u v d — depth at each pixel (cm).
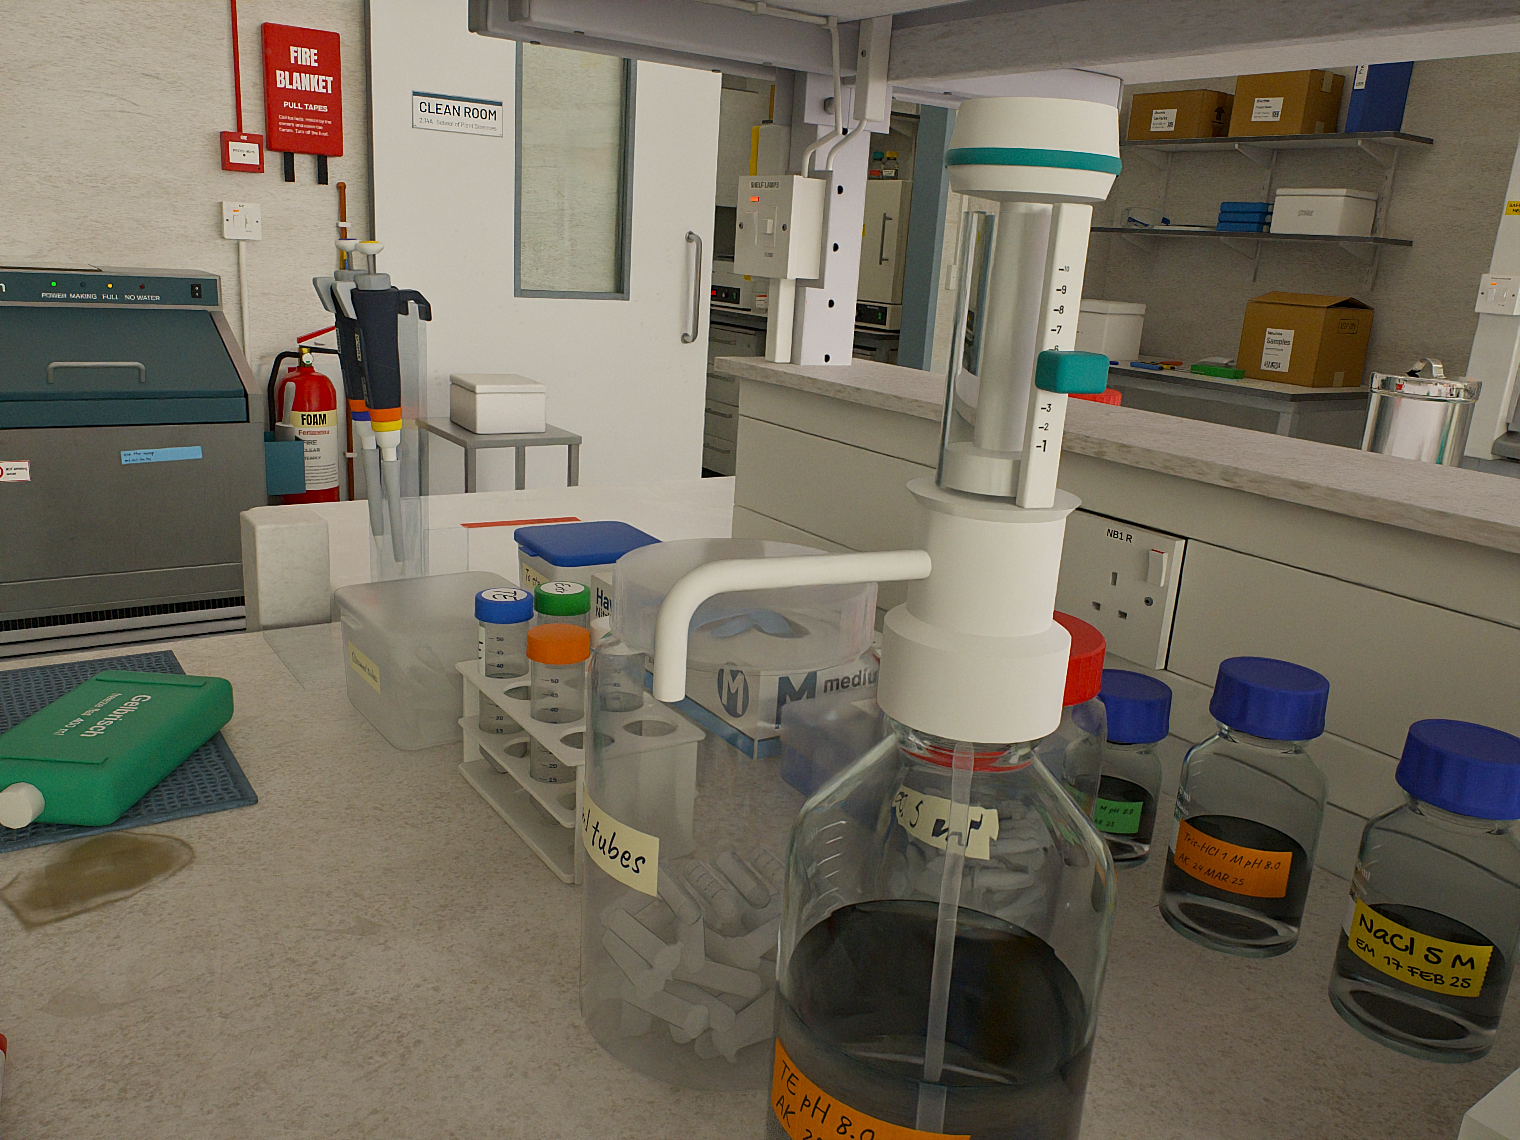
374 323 85.2
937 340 435.4
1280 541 70.5
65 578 240.1
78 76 271.8
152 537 247.1
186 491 248.4
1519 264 275.7
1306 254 406.5
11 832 64.6
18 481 231.2
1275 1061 52.9
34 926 56.8
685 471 382.2
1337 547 67.6
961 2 88.8
